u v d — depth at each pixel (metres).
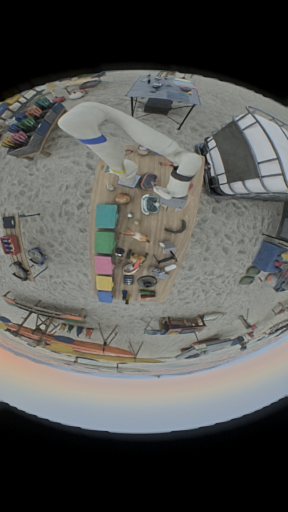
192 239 1.771
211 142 0.768
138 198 0.848
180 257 1.079
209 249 1.850
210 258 1.928
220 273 2.085
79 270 2.002
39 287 2.231
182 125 0.869
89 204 1.518
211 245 1.818
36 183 1.296
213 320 2.799
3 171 1.058
